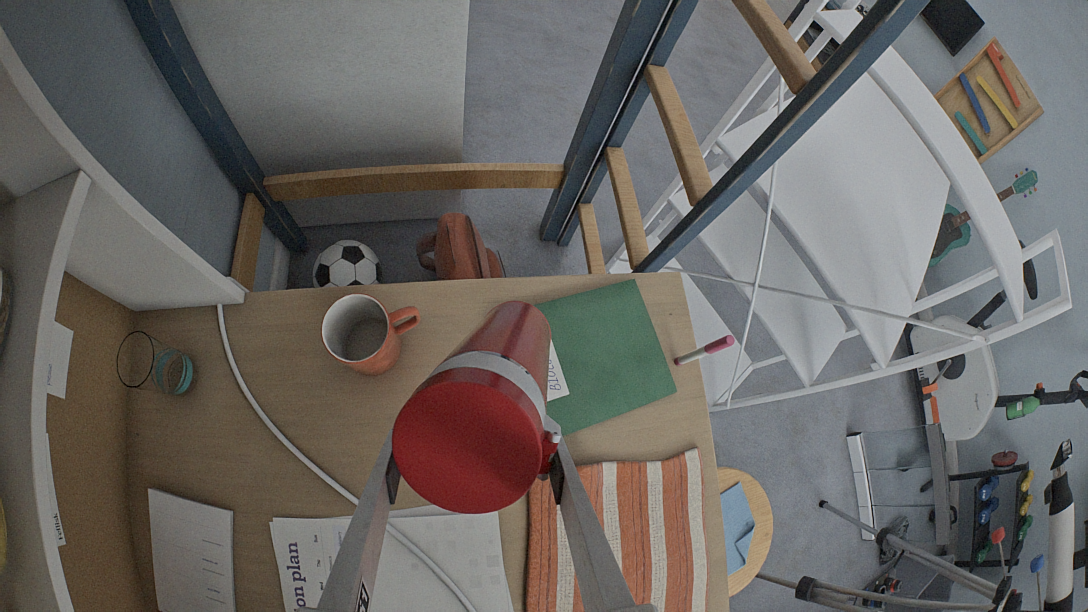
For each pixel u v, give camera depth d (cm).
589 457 51.5
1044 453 76.3
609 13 202.2
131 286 38.1
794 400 141.8
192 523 38.3
